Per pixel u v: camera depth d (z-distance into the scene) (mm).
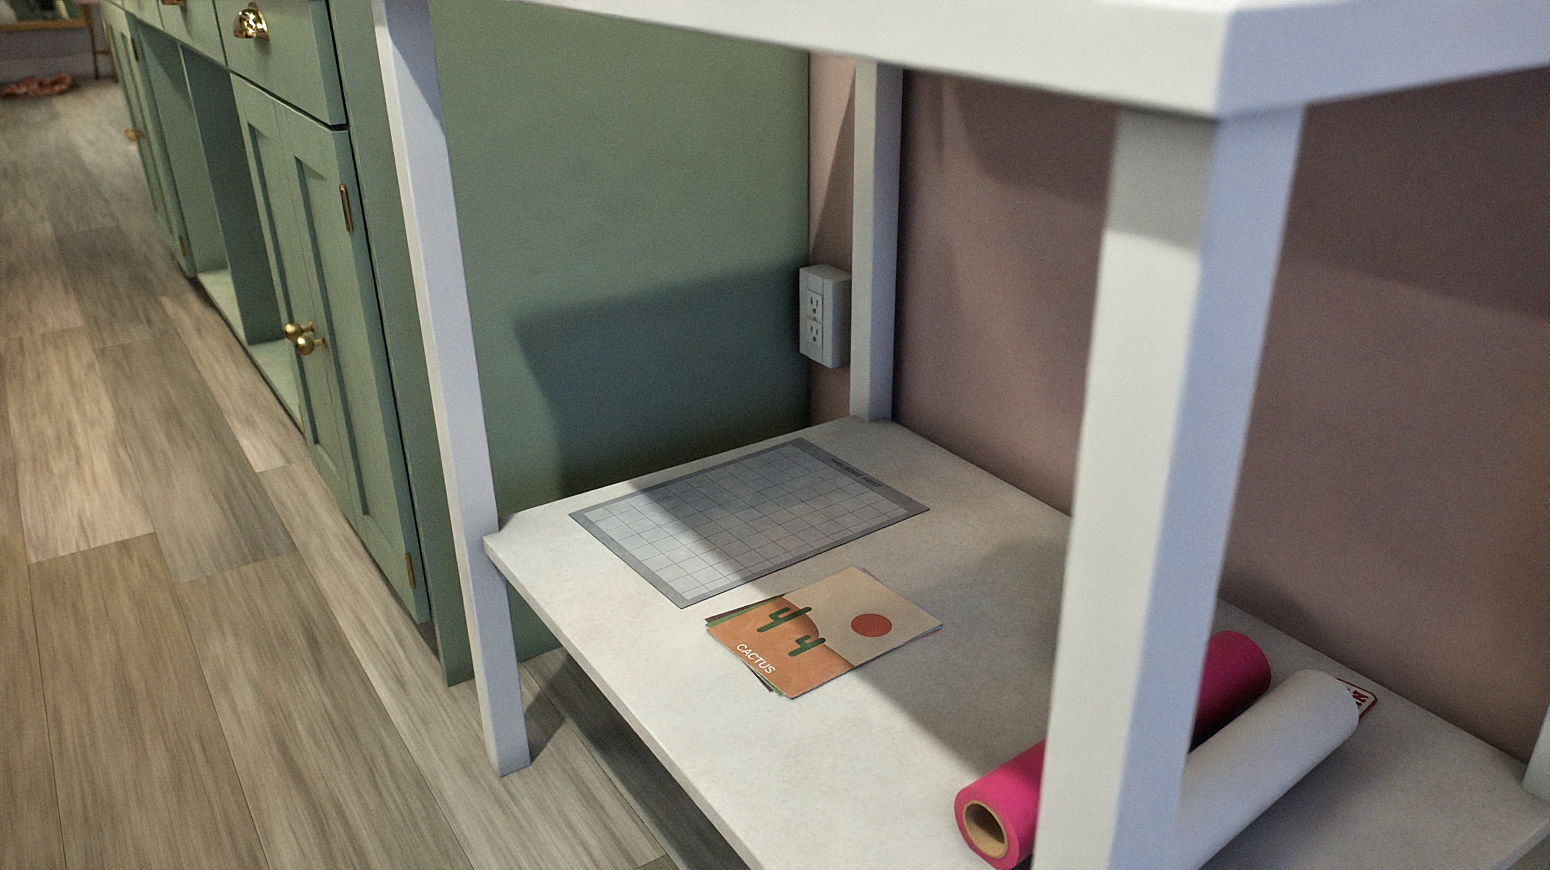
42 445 2170
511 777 1336
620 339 1446
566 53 1276
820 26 443
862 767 881
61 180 4256
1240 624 1047
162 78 2614
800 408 1654
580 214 1355
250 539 1842
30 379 2473
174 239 2906
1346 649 1011
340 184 1212
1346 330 936
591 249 1379
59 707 1461
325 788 1323
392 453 1352
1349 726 868
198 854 1233
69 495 1985
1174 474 377
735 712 941
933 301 1369
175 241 2889
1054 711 455
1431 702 955
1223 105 308
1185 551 398
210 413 2298
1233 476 398
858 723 927
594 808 1289
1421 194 858
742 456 1369
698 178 1426
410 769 1350
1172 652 418
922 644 1024
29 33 6583
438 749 1382
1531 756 843
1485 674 909
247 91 1529
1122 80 331
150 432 2218
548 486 1465
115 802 1306
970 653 1011
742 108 1425
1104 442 397
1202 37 305
